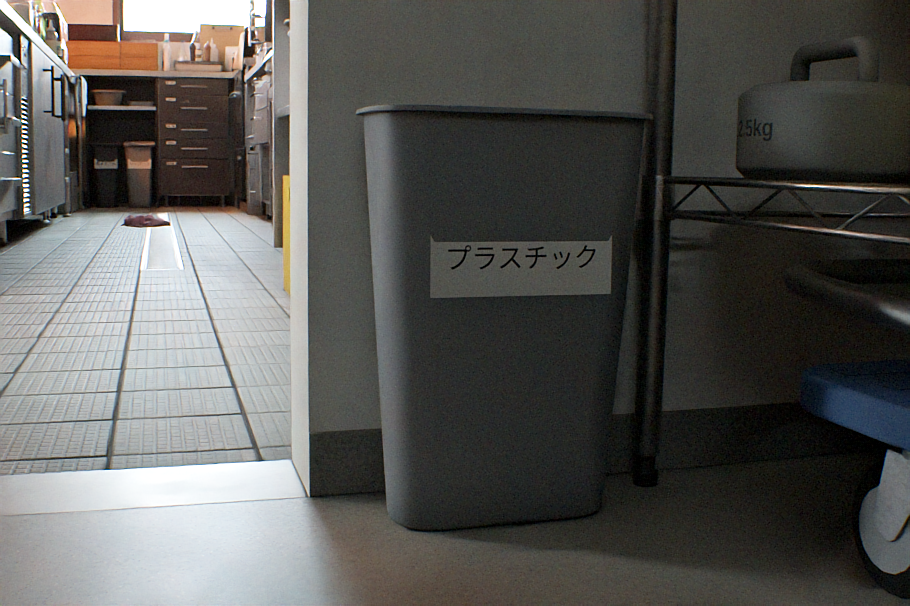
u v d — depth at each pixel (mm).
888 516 676
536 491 829
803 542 795
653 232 904
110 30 6388
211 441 1071
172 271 2741
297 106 910
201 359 1518
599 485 852
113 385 1328
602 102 922
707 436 1000
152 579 707
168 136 6566
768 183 738
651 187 897
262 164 5332
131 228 4520
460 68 881
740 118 800
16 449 1020
